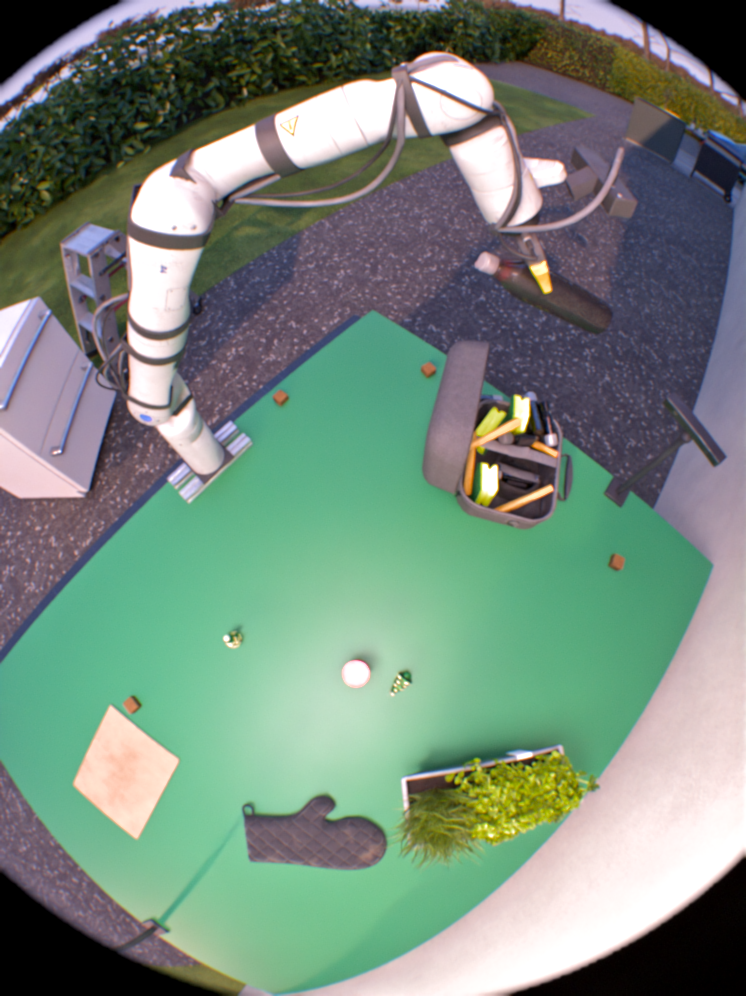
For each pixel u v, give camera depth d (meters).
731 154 2.775
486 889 0.565
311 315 2.251
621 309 2.281
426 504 0.946
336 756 0.720
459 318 2.217
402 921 0.535
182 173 0.318
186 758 0.711
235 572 0.888
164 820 0.642
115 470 1.866
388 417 1.047
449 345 2.128
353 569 0.887
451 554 0.895
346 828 0.631
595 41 5.186
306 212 2.762
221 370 2.101
